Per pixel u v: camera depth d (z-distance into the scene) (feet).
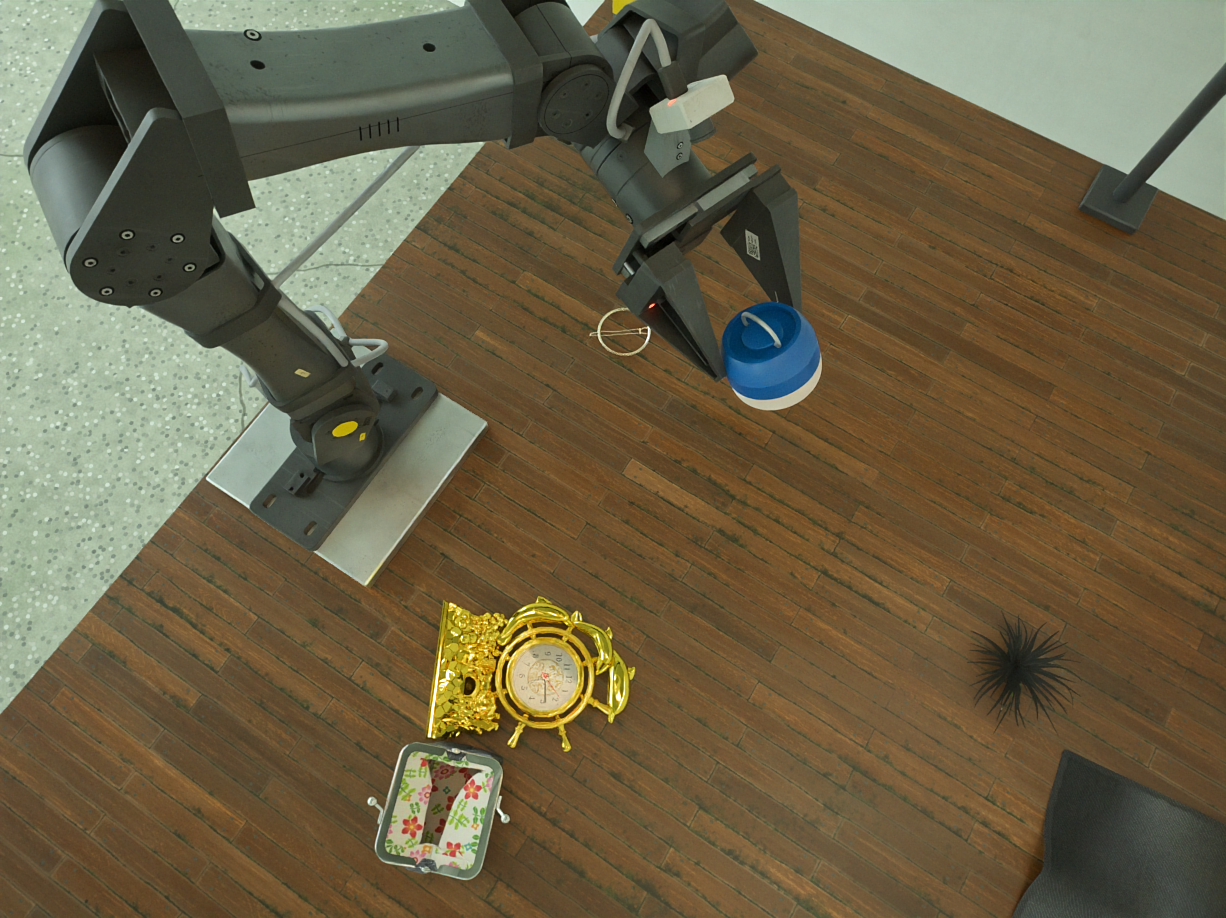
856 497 2.691
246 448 2.686
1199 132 4.633
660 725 2.463
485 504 2.684
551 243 3.002
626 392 2.812
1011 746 2.445
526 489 2.700
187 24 7.201
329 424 2.243
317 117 1.430
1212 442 2.753
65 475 5.876
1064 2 4.468
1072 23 4.532
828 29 5.385
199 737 2.453
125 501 5.814
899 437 2.759
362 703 2.483
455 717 2.328
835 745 2.445
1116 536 2.650
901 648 2.536
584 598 2.585
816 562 2.622
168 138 1.296
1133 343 2.871
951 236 3.011
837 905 2.309
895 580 2.603
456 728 2.332
